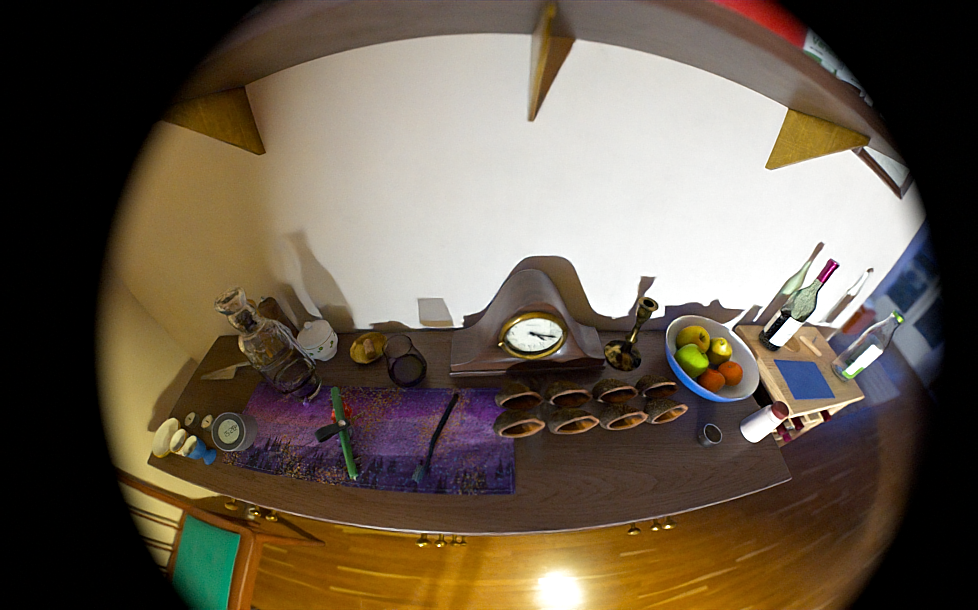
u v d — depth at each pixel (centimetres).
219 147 28.4
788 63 12.0
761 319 70.1
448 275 55.8
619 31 19.3
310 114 29.4
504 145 37.2
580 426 49.9
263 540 60.4
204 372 52.9
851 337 200.7
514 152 38.1
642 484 43.6
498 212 45.9
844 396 51.9
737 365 52.4
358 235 46.9
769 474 43.0
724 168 38.4
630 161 39.1
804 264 53.5
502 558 96.9
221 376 52.0
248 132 26.9
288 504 36.9
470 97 31.5
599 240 50.8
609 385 52.2
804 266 54.0
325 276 53.2
